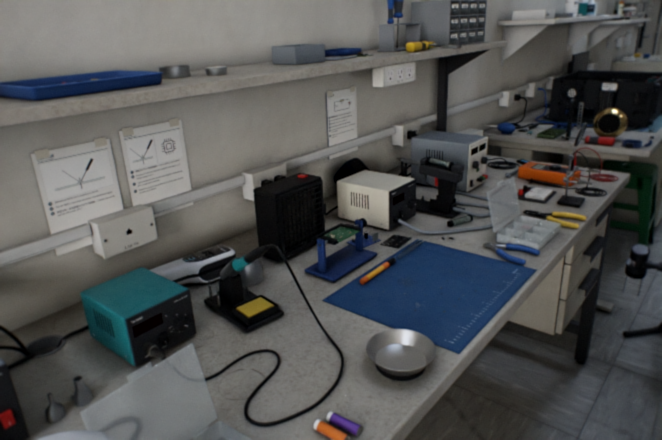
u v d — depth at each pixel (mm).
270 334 894
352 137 1626
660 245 2863
